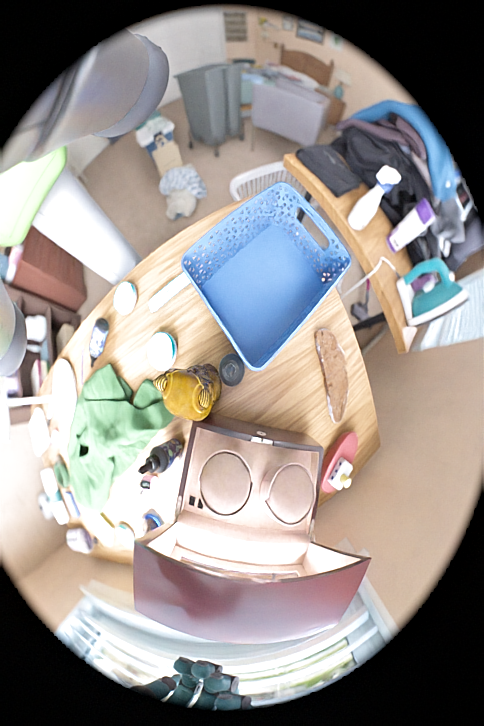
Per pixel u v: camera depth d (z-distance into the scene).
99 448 0.282
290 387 0.324
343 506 0.270
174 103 1.535
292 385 0.324
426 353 0.346
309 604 0.058
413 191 0.171
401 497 0.149
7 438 0.113
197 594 0.070
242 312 0.335
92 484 0.282
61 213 0.181
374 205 0.244
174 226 1.210
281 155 1.195
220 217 0.362
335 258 0.251
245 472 0.198
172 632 0.125
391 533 0.114
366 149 0.218
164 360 0.321
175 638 0.121
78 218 0.233
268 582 0.073
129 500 0.336
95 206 0.276
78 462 0.309
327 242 1.094
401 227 0.245
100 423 0.302
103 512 0.340
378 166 0.236
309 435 0.296
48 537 0.315
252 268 0.339
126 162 1.405
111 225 0.362
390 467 0.234
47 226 0.168
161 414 0.309
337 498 0.305
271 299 0.332
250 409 0.328
